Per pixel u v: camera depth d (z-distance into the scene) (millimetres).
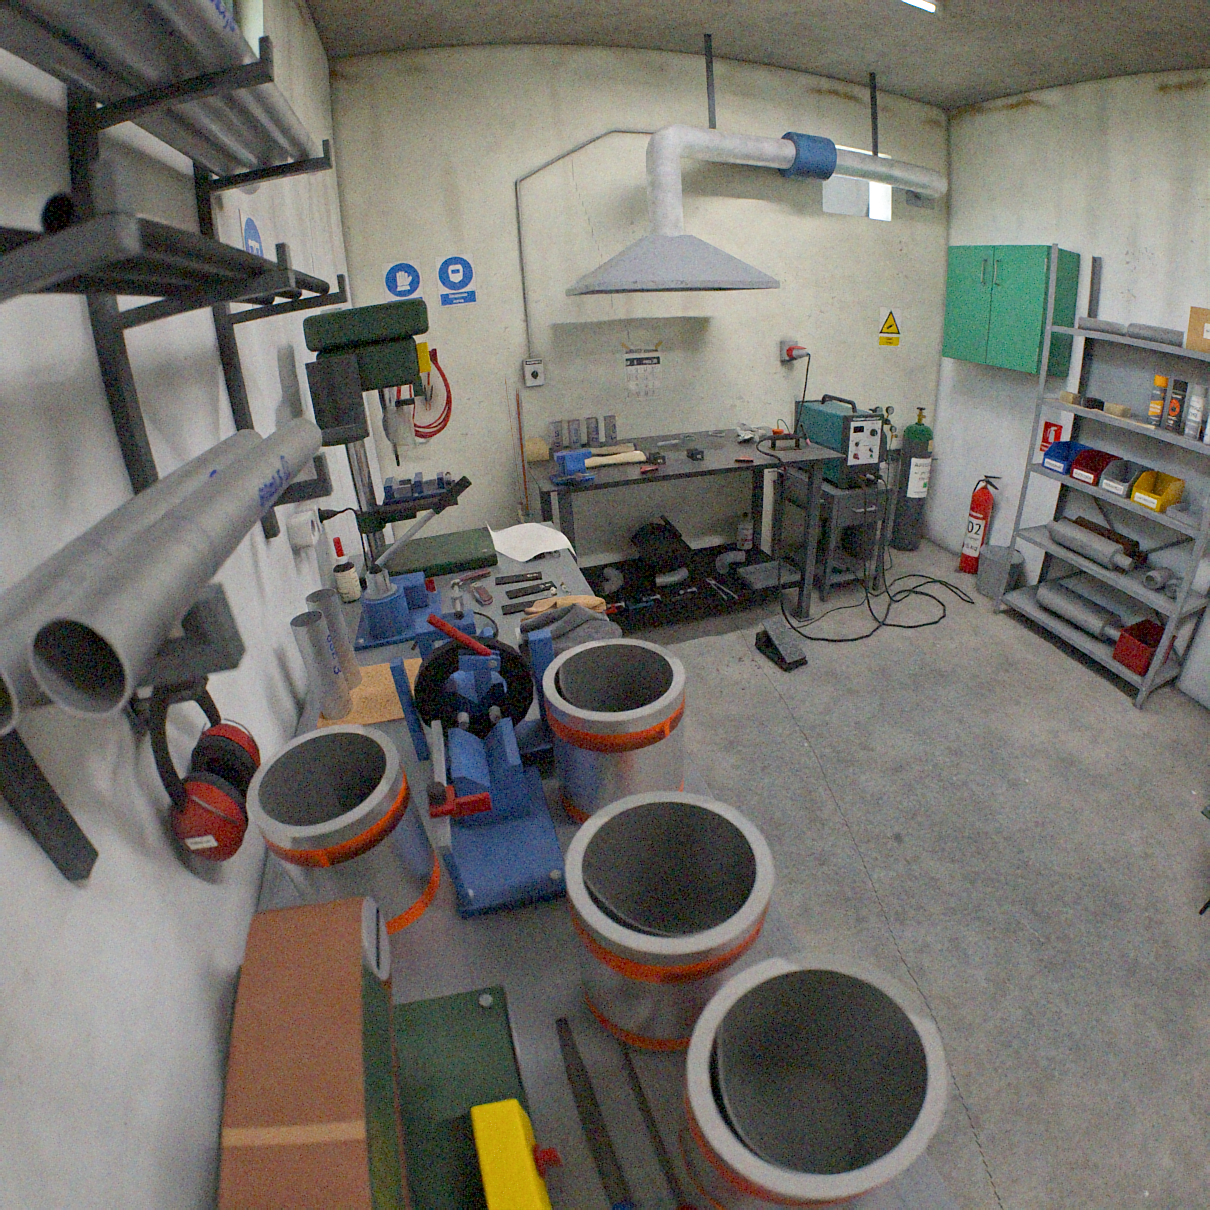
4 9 149
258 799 559
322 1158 240
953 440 3451
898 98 2507
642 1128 430
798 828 1817
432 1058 469
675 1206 362
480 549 1596
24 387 356
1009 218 2520
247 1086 273
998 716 2194
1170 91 1349
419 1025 500
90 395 466
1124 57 1358
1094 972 1178
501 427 2860
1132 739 1946
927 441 3351
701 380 3035
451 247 2397
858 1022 390
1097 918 1320
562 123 2248
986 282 2551
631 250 2153
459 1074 456
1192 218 1556
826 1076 454
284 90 1190
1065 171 2074
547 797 829
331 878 549
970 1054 1082
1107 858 1494
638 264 2131
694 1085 314
